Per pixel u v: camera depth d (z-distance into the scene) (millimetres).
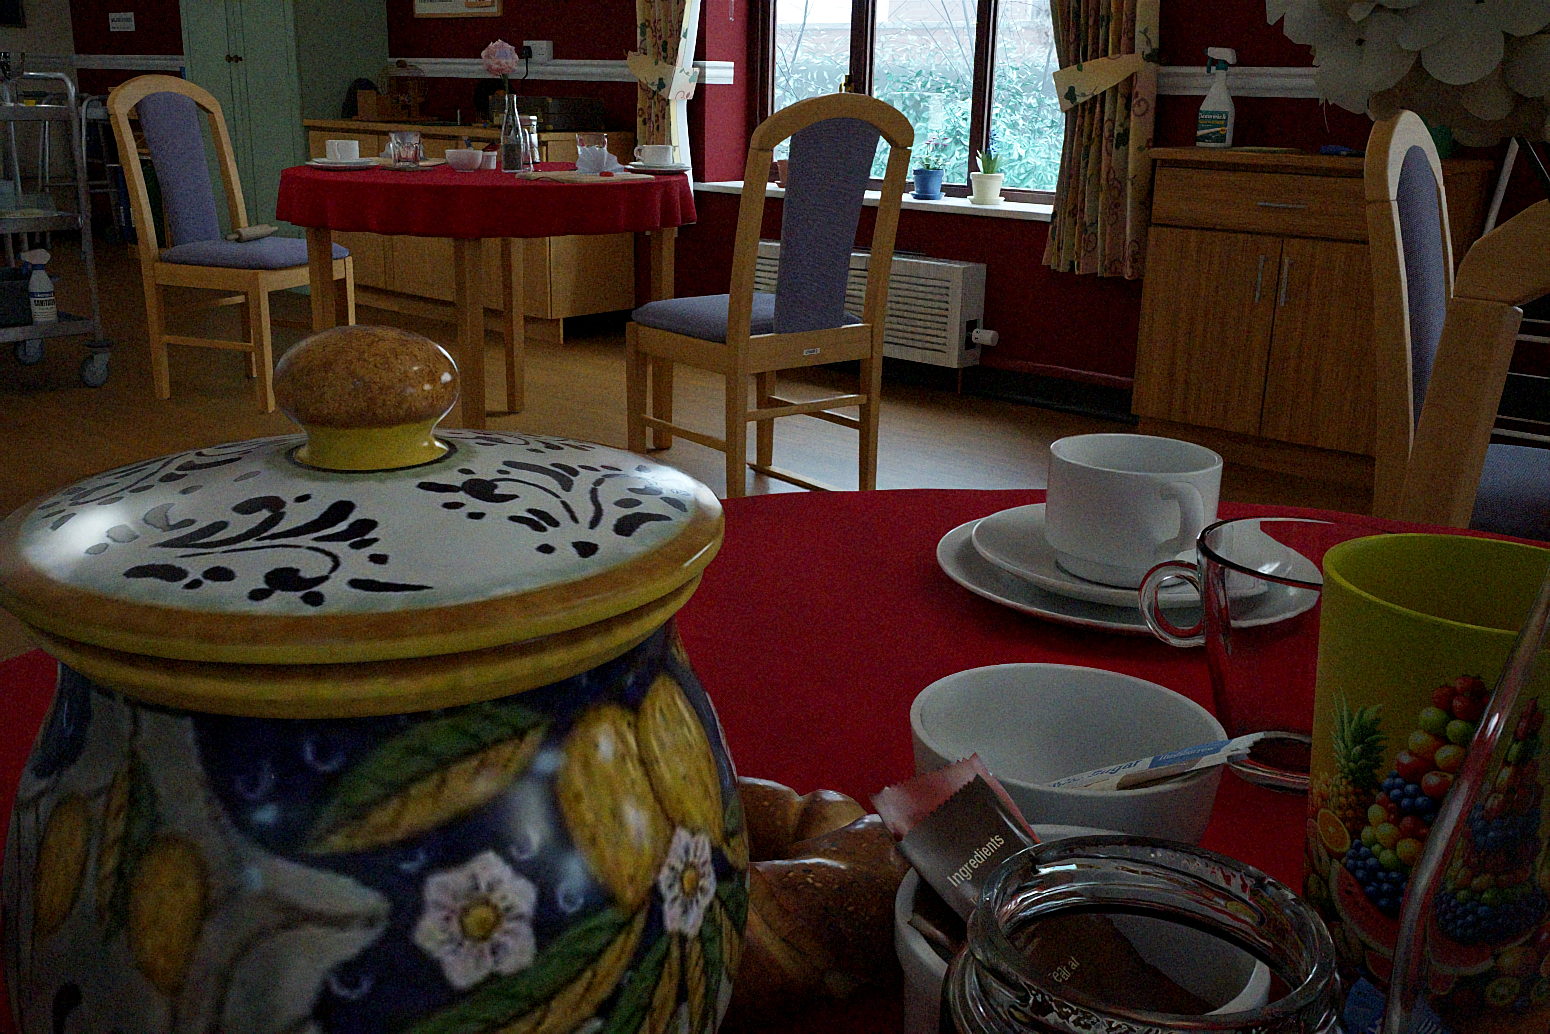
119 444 4041
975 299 4815
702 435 3407
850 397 3500
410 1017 254
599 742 278
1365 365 3750
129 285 6994
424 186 3385
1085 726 501
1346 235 3716
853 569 765
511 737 265
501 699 262
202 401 4587
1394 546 408
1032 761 503
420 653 241
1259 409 3962
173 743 257
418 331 5920
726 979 310
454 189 3387
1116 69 4202
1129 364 4551
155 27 8117
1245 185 3864
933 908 361
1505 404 3654
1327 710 381
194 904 253
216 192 7079
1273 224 3836
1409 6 187
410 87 6286
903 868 416
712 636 668
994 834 378
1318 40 204
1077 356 4667
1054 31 4333
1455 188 3586
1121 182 4373
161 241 7779
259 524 268
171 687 246
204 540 263
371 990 252
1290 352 3874
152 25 8135
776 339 3301
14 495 3540
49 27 8680
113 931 257
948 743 489
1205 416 4071
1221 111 4070
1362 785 370
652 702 293
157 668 245
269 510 272
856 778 535
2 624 2723
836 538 816
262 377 4417
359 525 268
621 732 283
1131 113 4257
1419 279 2055
